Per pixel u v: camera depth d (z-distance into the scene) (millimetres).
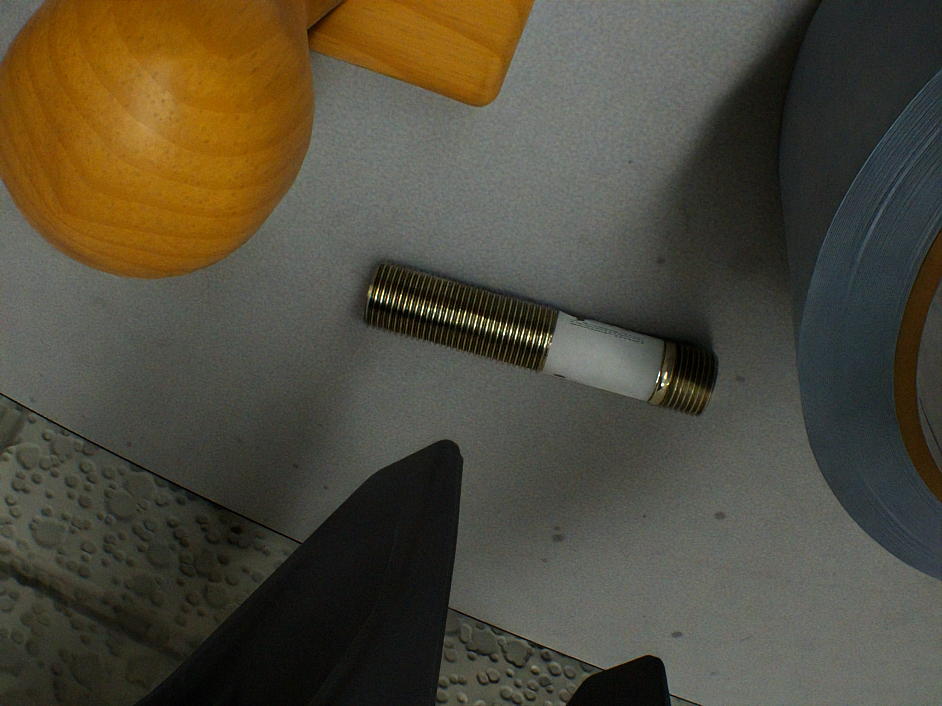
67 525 238
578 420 195
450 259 174
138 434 224
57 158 78
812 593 219
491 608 243
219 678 103
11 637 212
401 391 198
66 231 83
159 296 193
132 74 76
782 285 165
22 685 206
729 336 174
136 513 250
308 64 91
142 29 76
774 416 185
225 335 197
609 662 251
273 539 265
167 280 190
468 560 231
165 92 77
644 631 239
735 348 176
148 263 88
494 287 177
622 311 175
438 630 94
